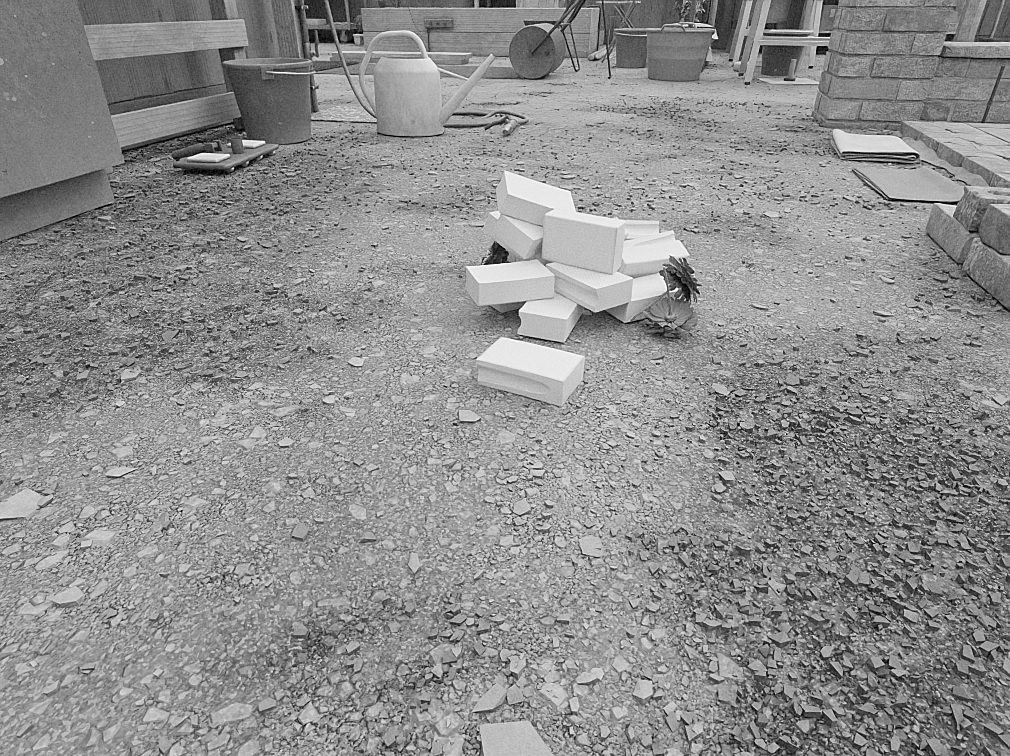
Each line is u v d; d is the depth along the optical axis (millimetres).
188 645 510
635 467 703
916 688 479
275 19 2757
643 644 511
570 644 510
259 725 454
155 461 715
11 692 475
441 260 1269
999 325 1013
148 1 2202
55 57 1360
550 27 4225
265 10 2818
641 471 698
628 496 663
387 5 8203
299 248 1332
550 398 810
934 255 1291
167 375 883
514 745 437
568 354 847
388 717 460
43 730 450
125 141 1957
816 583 564
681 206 1604
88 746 441
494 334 986
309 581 568
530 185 1058
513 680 484
